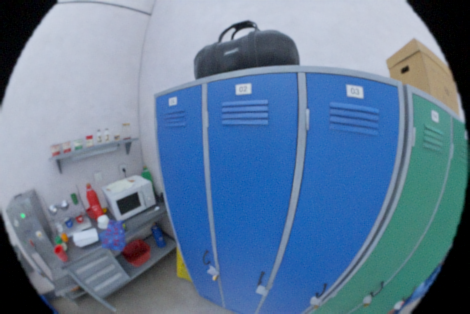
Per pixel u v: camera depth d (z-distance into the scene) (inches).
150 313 26.26
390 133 8.01
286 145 13.82
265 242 17.72
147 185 48.95
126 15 30.72
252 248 19.10
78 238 21.42
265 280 19.75
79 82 27.57
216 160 18.31
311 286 15.51
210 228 22.25
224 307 33.02
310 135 12.45
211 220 21.58
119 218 37.82
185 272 46.70
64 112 25.26
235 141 16.43
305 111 12.13
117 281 27.40
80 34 16.98
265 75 12.99
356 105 9.46
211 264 25.76
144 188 47.76
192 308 33.54
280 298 19.40
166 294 37.92
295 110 12.57
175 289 41.51
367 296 9.40
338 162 11.58
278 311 21.06
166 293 38.43
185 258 30.92
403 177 7.60
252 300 23.75
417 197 6.22
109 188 40.86
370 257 10.20
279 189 15.20
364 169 10.25
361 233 11.00
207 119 17.33
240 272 22.11
